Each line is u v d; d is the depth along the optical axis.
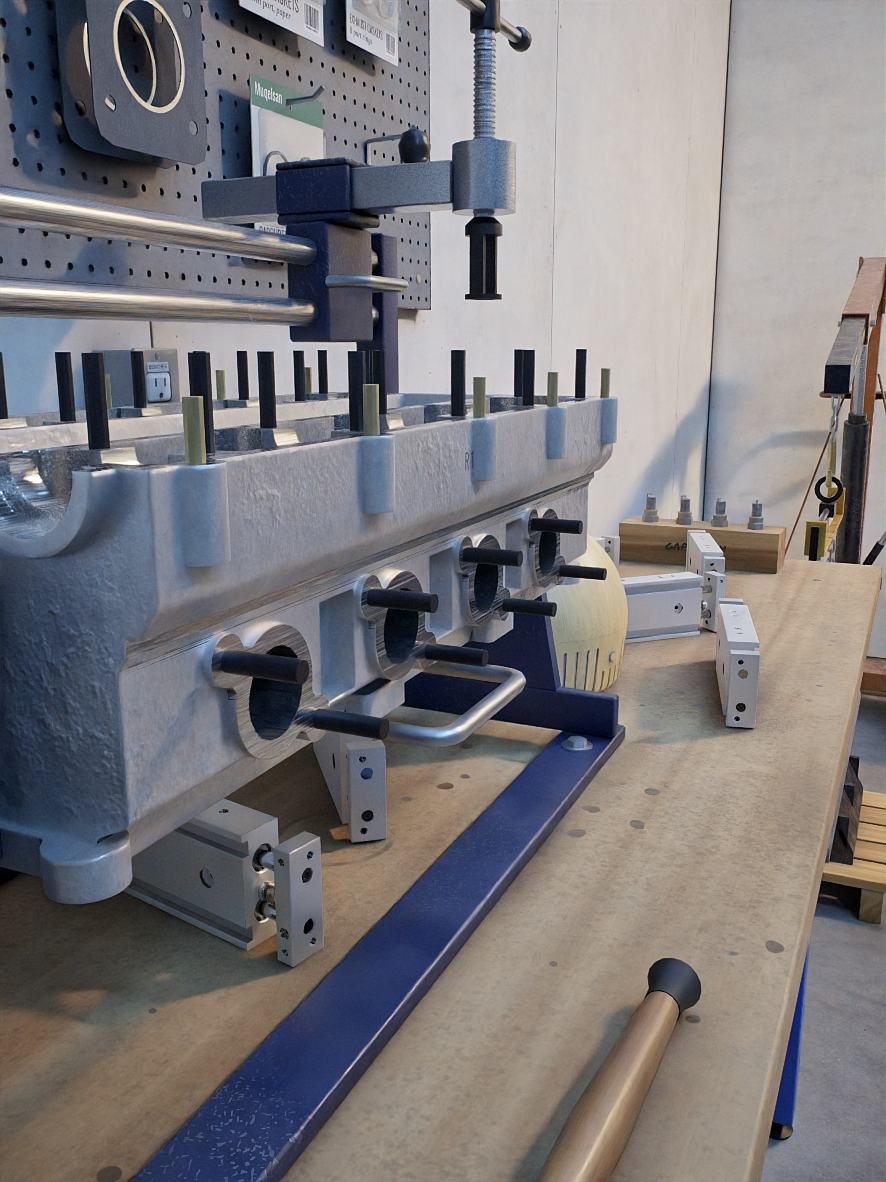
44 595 0.301
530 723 0.815
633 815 0.688
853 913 2.255
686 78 2.939
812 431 3.563
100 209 0.641
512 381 1.918
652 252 2.769
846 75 3.302
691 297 3.265
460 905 0.555
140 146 0.885
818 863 0.629
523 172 1.873
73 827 0.316
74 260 0.892
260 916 0.544
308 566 0.359
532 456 0.549
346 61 1.259
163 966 0.522
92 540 0.289
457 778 0.748
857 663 1.016
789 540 3.448
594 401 0.643
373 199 0.855
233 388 1.146
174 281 1.011
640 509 2.909
